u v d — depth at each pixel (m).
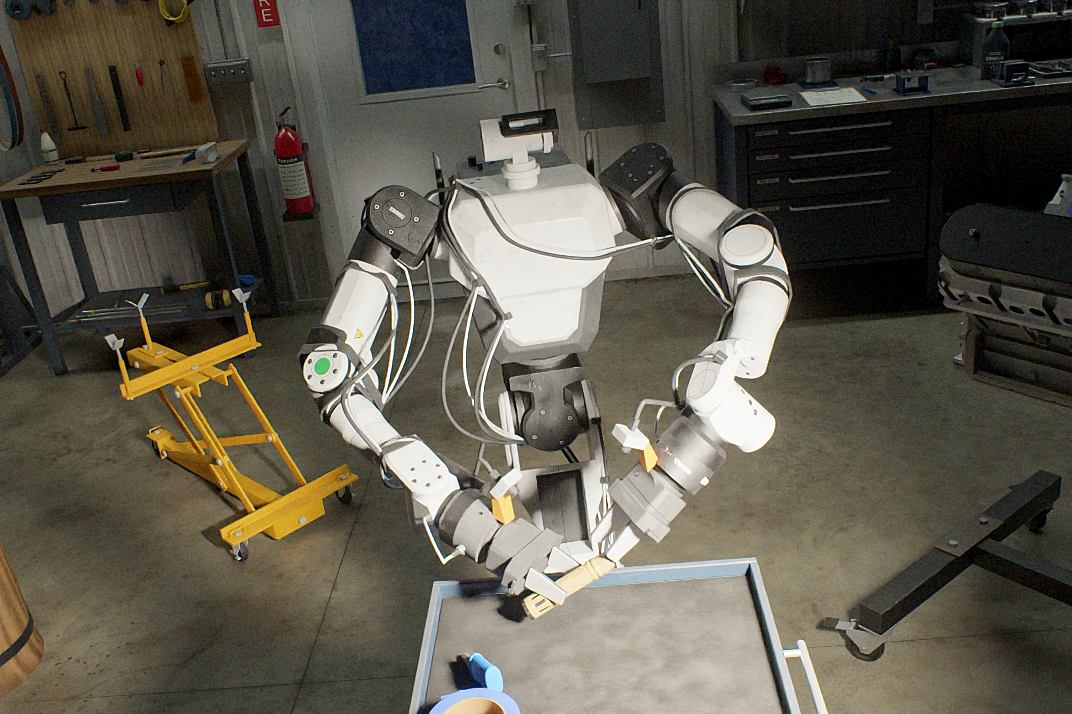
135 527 3.580
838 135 4.272
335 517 3.497
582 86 4.841
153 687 2.797
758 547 3.079
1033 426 3.538
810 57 4.827
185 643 2.958
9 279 5.138
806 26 4.812
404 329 5.010
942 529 3.059
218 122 5.063
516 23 4.829
